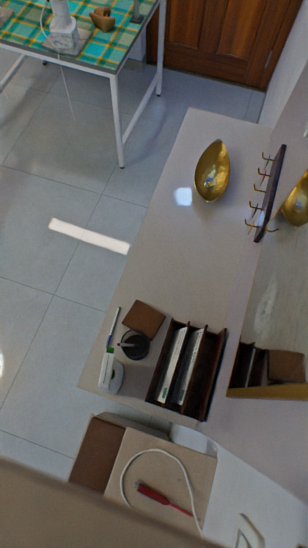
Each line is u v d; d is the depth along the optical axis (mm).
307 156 647
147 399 858
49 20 1738
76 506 200
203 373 943
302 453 312
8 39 1676
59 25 1572
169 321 1008
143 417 1729
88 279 2019
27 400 1753
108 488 626
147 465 641
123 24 1735
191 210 1159
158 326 985
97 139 2438
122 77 2690
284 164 849
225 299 1037
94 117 2521
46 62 2744
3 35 1687
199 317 1014
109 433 1305
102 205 2221
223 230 1131
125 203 2229
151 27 2500
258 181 1211
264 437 412
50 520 197
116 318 1003
